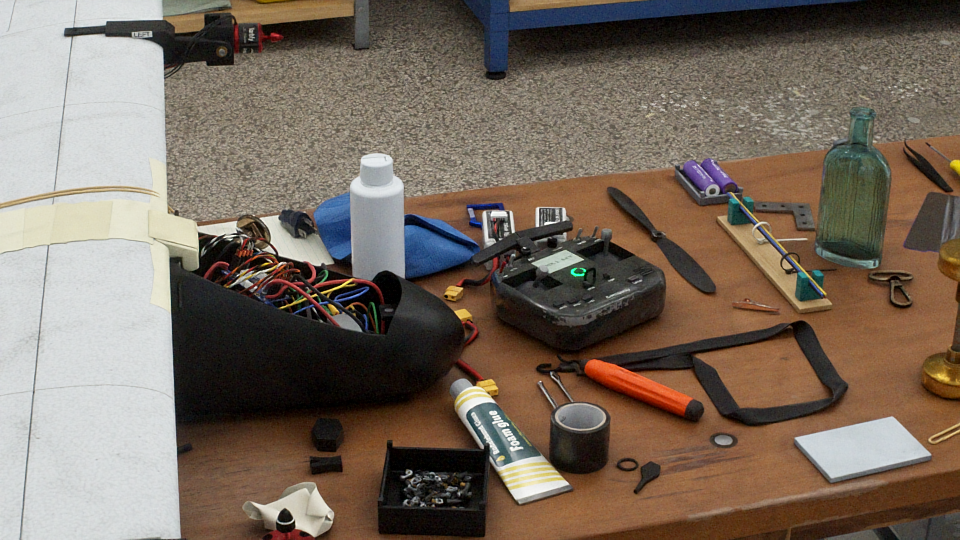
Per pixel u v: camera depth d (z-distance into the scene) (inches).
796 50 171.60
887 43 173.74
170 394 50.66
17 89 71.92
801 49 171.86
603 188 78.69
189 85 162.78
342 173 146.22
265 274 62.88
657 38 173.92
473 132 153.61
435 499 57.32
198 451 60.41
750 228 74.86
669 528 57.24
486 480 57.23
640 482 58.75
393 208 65.43
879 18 180.02
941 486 59.78
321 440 60.28
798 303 69.21
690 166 78.89
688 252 73.42
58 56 74.83
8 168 64.48
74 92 70.76
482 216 73.61
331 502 57.90
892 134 154.15
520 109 158.09
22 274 56.39
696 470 59.61
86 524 43.79
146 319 53.99
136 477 46.00
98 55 74.63
